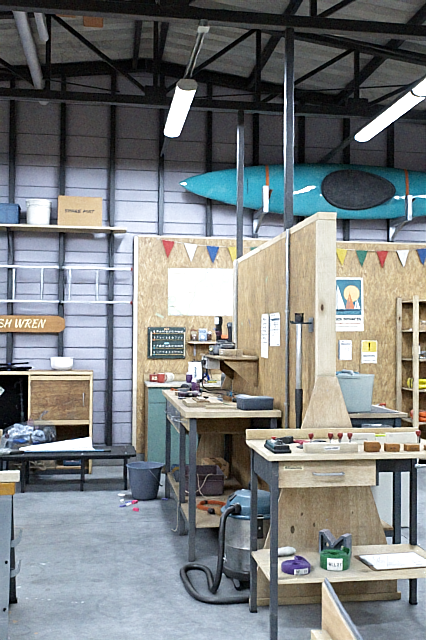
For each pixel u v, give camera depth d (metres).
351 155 8.033
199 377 7.353
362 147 8.055
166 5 4.378
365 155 8.058
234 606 3.593
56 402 6.958
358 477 3.175
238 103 6.146
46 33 4.842
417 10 5.860
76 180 7.574
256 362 5.123
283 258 4.420
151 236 7.580
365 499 3.694
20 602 3.624
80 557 4.368
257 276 5.172
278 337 4.516
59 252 7.434
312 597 3.638
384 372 7.934
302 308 3.980
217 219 7.791
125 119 7.665
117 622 3.380
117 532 4.932
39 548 4.546
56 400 6.958
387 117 5.941
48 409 6.945
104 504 5.749
